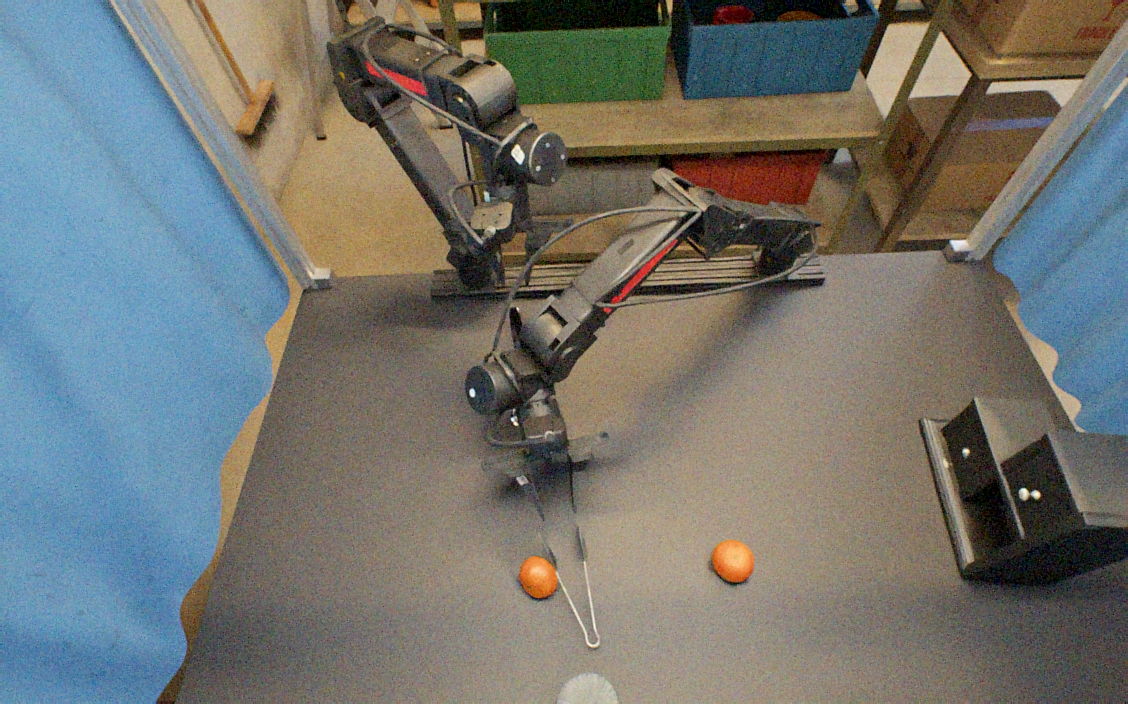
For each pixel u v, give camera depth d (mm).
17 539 562
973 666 707
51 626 568
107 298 678
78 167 621
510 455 760
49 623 566
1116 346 814
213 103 796
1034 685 694
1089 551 631
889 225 1912
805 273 1042
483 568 794
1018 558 673
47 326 609
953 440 832
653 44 1618
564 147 694
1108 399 823
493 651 736
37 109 578
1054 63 1388
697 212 659
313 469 886
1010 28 1359
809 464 860
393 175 2502
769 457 869
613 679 714
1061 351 940
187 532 769
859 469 853
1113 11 1318
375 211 2378
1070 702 683
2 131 545
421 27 2678
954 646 720
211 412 862
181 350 792
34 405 567
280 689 722
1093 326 879
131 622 672
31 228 588
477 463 881
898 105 1566
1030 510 673
